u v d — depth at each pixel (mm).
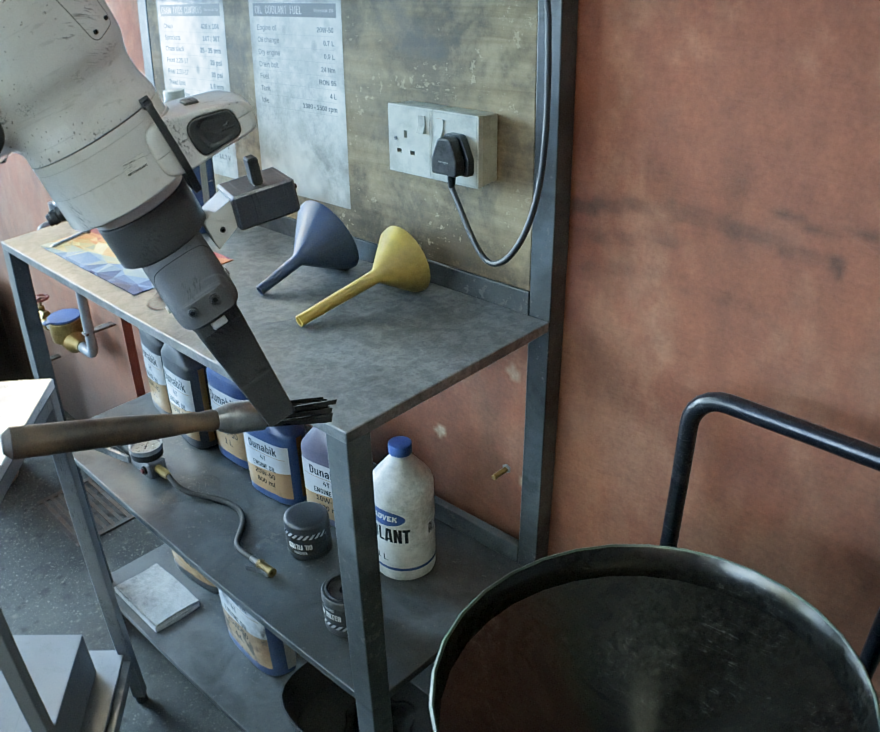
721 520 966
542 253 964
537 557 1175
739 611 777
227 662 1500
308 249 1093
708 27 760
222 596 1485
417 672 1024
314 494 1266
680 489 888
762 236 805
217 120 465
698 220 849
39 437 499
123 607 1623
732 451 922
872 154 698
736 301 852
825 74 700
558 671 760
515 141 932
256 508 1319
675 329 918
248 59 1208
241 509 1302
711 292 869
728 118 783
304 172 1212
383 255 1035
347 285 1021
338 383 866
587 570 816
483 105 943
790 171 759
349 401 832
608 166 900
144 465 1381
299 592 1146
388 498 1098
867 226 726
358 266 1166
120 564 1916
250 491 1360
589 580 819
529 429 1085
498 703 712
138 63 1498
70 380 2414
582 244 963
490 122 928
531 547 1169
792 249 788
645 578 820
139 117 438
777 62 727
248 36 1189
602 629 791
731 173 803
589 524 1122
